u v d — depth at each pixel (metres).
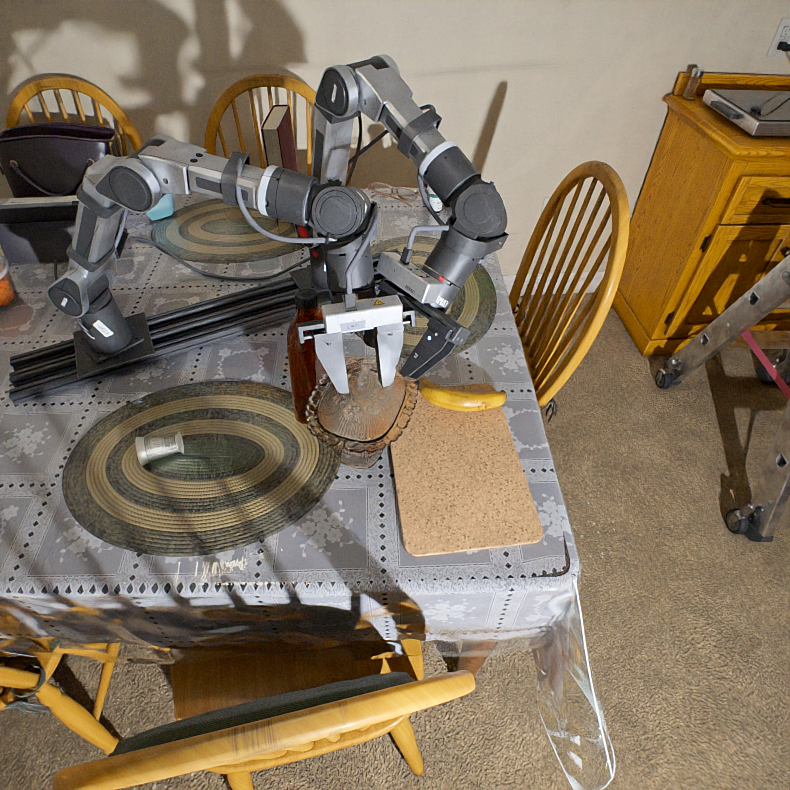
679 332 1.941
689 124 1.636
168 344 0.909
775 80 1.667
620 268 0.962
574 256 1.149
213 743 0.365
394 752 1.147
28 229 1.080
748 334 1.525
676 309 1.866
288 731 0.373
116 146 1.498
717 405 1.865
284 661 0.864
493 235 0.645
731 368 1.997
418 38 1.543
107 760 0.376
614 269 0.962
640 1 1.508
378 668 0.858
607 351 2.058
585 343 1.046
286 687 0.837
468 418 0.821
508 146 1.816
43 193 1.442
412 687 0.434
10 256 1.109
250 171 0.600
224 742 0.365
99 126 1.493
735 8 1.534
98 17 1.418
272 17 1.467
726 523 1.529
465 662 1.067
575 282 1.140
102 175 0.617
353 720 0.391
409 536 0.683
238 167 0.589
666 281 1.850
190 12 1.436
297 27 1.492
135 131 1.562
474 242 0.616
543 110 1.733
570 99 1.712
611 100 1.724
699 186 1.624
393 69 0.659
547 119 1.756
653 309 1.947
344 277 0.607
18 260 1.116
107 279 0.823
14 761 1.115
